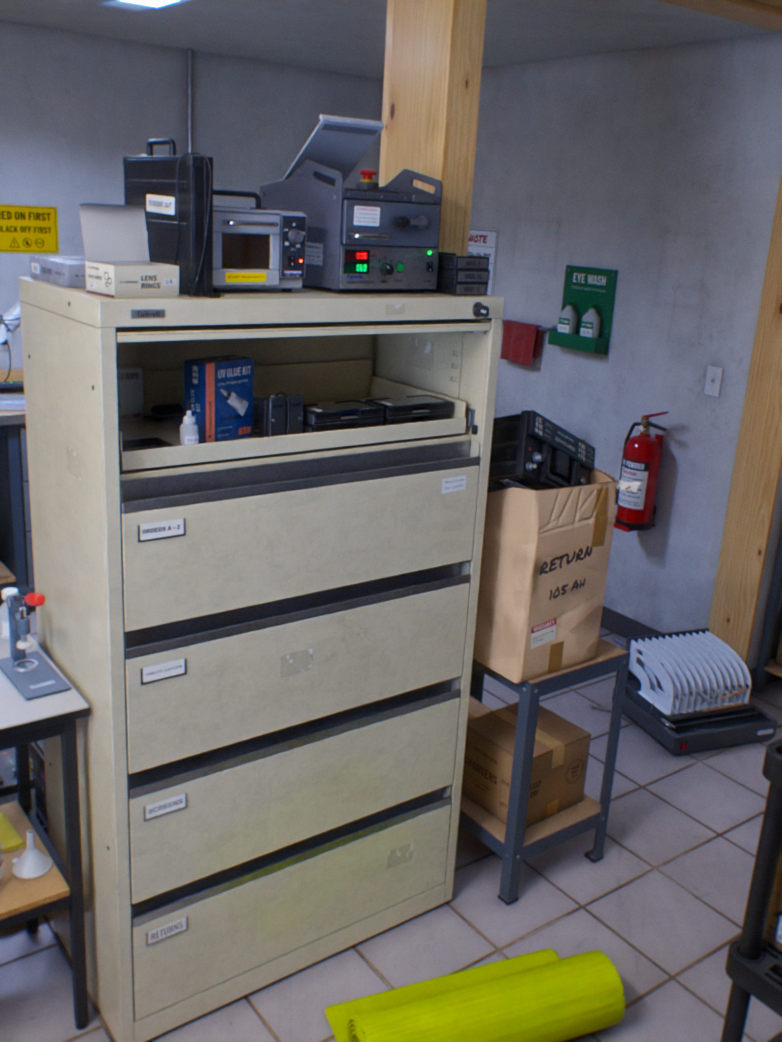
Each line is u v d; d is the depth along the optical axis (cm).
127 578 181.3
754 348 365.7
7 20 409.3
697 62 371.8
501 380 482.2
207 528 188.4
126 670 186.4
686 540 404.4
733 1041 191.8
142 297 172.3
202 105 472.9
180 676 193.8
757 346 364.6
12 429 401.5
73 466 186.4
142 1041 213.0
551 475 235.9
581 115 420.4
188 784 201.9
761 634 388.5
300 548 202.7
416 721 236.8
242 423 203.0
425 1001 210.0
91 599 187.9
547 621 243.8
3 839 219.0
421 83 233.2
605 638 436.8
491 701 374.2
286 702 211.4
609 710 372.7
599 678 398.2
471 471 225.5
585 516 241.4
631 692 369.6
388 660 225.9
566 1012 214.1
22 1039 213.7
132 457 179.8
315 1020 223.1
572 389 444.9
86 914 219.2
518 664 243.0
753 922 184.0
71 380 181.0
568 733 276.3
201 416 195.0
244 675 202.9
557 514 235.5
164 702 193.2
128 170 195.1
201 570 190.1
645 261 403.1
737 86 359.7
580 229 429.0
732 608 388.3
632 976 241.5
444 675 238.3
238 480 193.6
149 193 189.1
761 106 353.1
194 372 193.5
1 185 429.9
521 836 259.5
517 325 459.6
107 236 176.3
